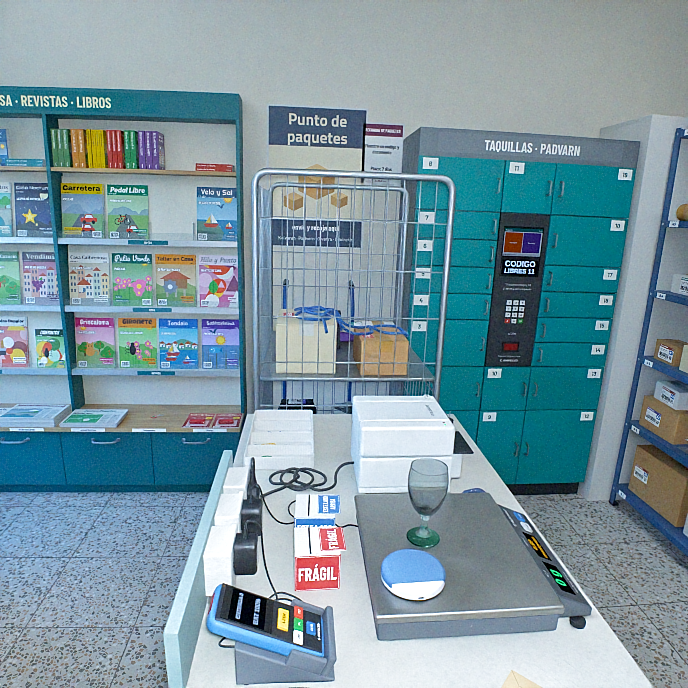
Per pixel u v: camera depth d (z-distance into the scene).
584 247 2.403
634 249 2.400
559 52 2.538
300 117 2.510
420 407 1.181
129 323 2.659
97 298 2.578
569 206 2.345
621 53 2.563
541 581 0.767
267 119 2.500
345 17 2.415
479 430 2.606
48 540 2.255
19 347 2.615
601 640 0.726
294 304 2.759
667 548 2.346
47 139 2.307
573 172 2.306
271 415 1.473
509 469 2.682
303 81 2.474
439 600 0.723
